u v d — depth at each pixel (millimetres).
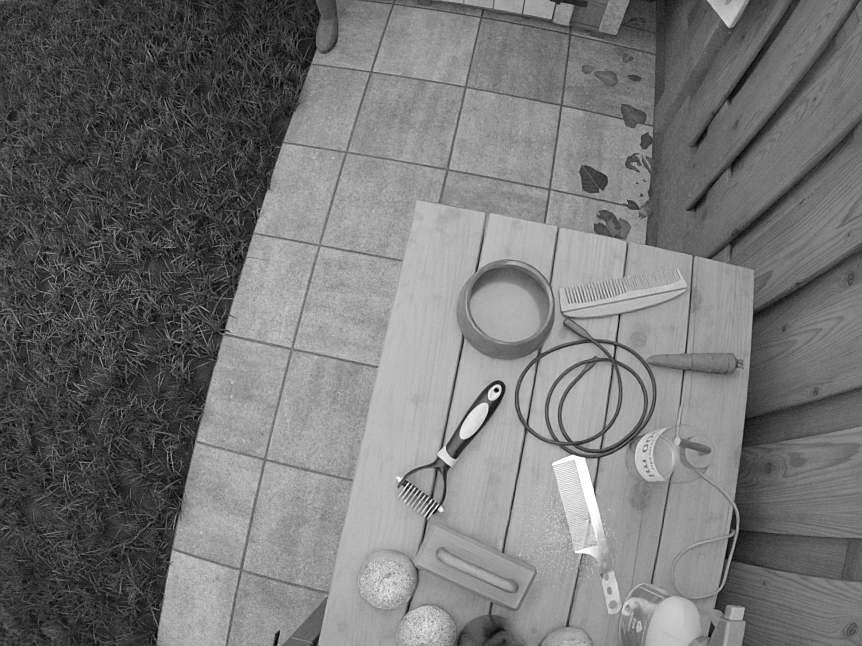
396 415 787
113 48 1846
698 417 787
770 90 1033
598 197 1749
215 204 1737
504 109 1827
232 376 1598
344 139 1793
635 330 820
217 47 1874
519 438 780
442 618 692
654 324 822
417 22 1919
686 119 1592
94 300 1635
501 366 806
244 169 1768
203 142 1766
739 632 466
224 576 1453
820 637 548
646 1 1970
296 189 1746
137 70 1818
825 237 786
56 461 1468
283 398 1583
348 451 1548
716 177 1311
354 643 705
